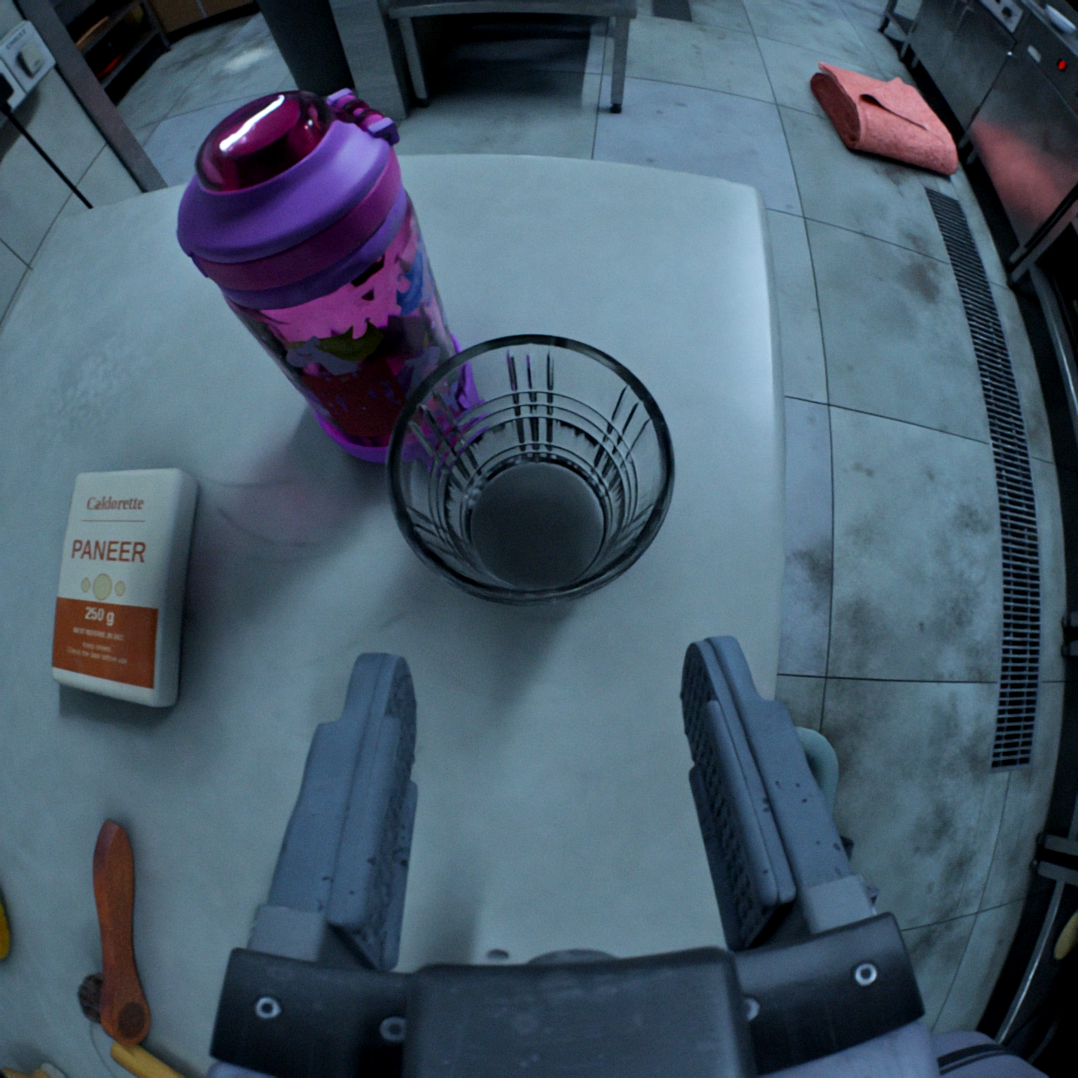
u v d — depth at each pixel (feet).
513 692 0.854
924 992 2.802
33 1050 0.611
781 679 3.526
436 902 0.780
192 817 0.816
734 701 0.375
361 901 0.261
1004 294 4.201
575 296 1.004
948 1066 0.676
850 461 3.843
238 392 0.991
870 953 0.179
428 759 0.835
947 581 3.606
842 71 4.475
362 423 0.783
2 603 0.918
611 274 1.013
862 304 4.155
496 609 0.883
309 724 0.851
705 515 0.903
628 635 0.866
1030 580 3.562
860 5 5.829
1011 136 3.404
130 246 1.123
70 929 0.744
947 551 3.657
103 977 0.637
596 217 1.049
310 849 0.282
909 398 3.946
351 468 0.944
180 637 0.872
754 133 4.680
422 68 4.387
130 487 0.860
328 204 0.425
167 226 1.126
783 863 0.263
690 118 4.734
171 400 0.998
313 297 0.510
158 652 0.804
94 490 0.863
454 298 1.013
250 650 0.881
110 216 1.167
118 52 5.245
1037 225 3.414
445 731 0.844
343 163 0.426
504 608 0.883
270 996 0.177
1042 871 2.775
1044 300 3.637
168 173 4.971
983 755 3.277
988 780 3.224
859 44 5.352
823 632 3.580
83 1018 0.677
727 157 4.580
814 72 5.046
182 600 0.879
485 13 5.443
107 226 1.158
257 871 0.794
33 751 0.841
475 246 1.041
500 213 1.060
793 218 4.383
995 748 3.656
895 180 4.548
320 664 0.873
